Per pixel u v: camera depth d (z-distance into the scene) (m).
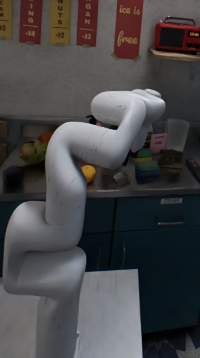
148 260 1.115
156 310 1.192
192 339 1.283
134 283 0.855
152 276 1.140
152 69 1.367
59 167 0.551
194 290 1.212
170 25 1.235
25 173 1.028
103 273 0.873
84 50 1.273
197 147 1.405
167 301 1.193
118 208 1.024
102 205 1.006
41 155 1.069
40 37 1.217
